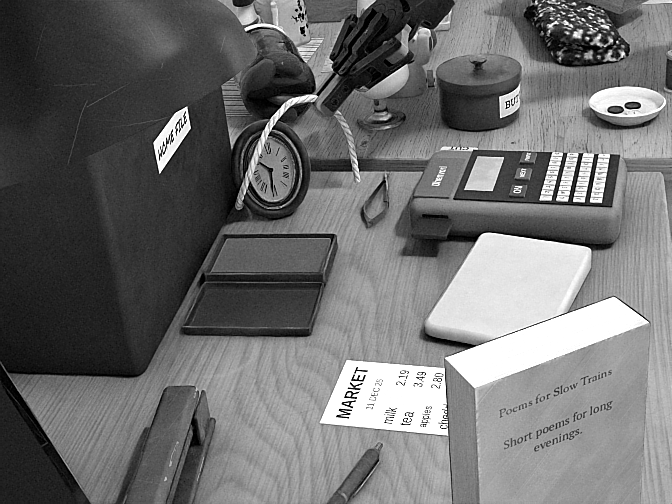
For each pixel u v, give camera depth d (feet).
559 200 3.204
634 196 3.476
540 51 4.758
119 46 1.403
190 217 3.242
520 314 2.880
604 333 1.891
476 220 3.279
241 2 4.581
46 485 1.932
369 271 3.242
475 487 1.918
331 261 3.265
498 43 4.890
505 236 3.195
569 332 1.903
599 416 1.955
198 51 1.444
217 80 1.458
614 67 4.525
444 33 5.067
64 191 2.633
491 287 2.995
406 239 3.382
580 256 3.066
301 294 3.151
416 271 3.217
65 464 1.992
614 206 3.169
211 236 3.437
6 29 1.426
